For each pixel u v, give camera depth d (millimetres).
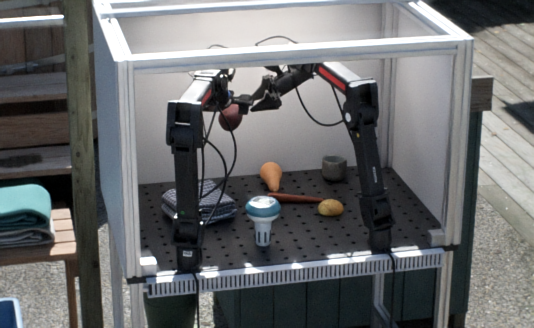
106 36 3105
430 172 3496
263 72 3670
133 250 3106
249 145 3748
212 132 3703
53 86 5270
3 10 5343
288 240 3342
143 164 3689
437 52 3091
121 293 3785
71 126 3683
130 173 3027
